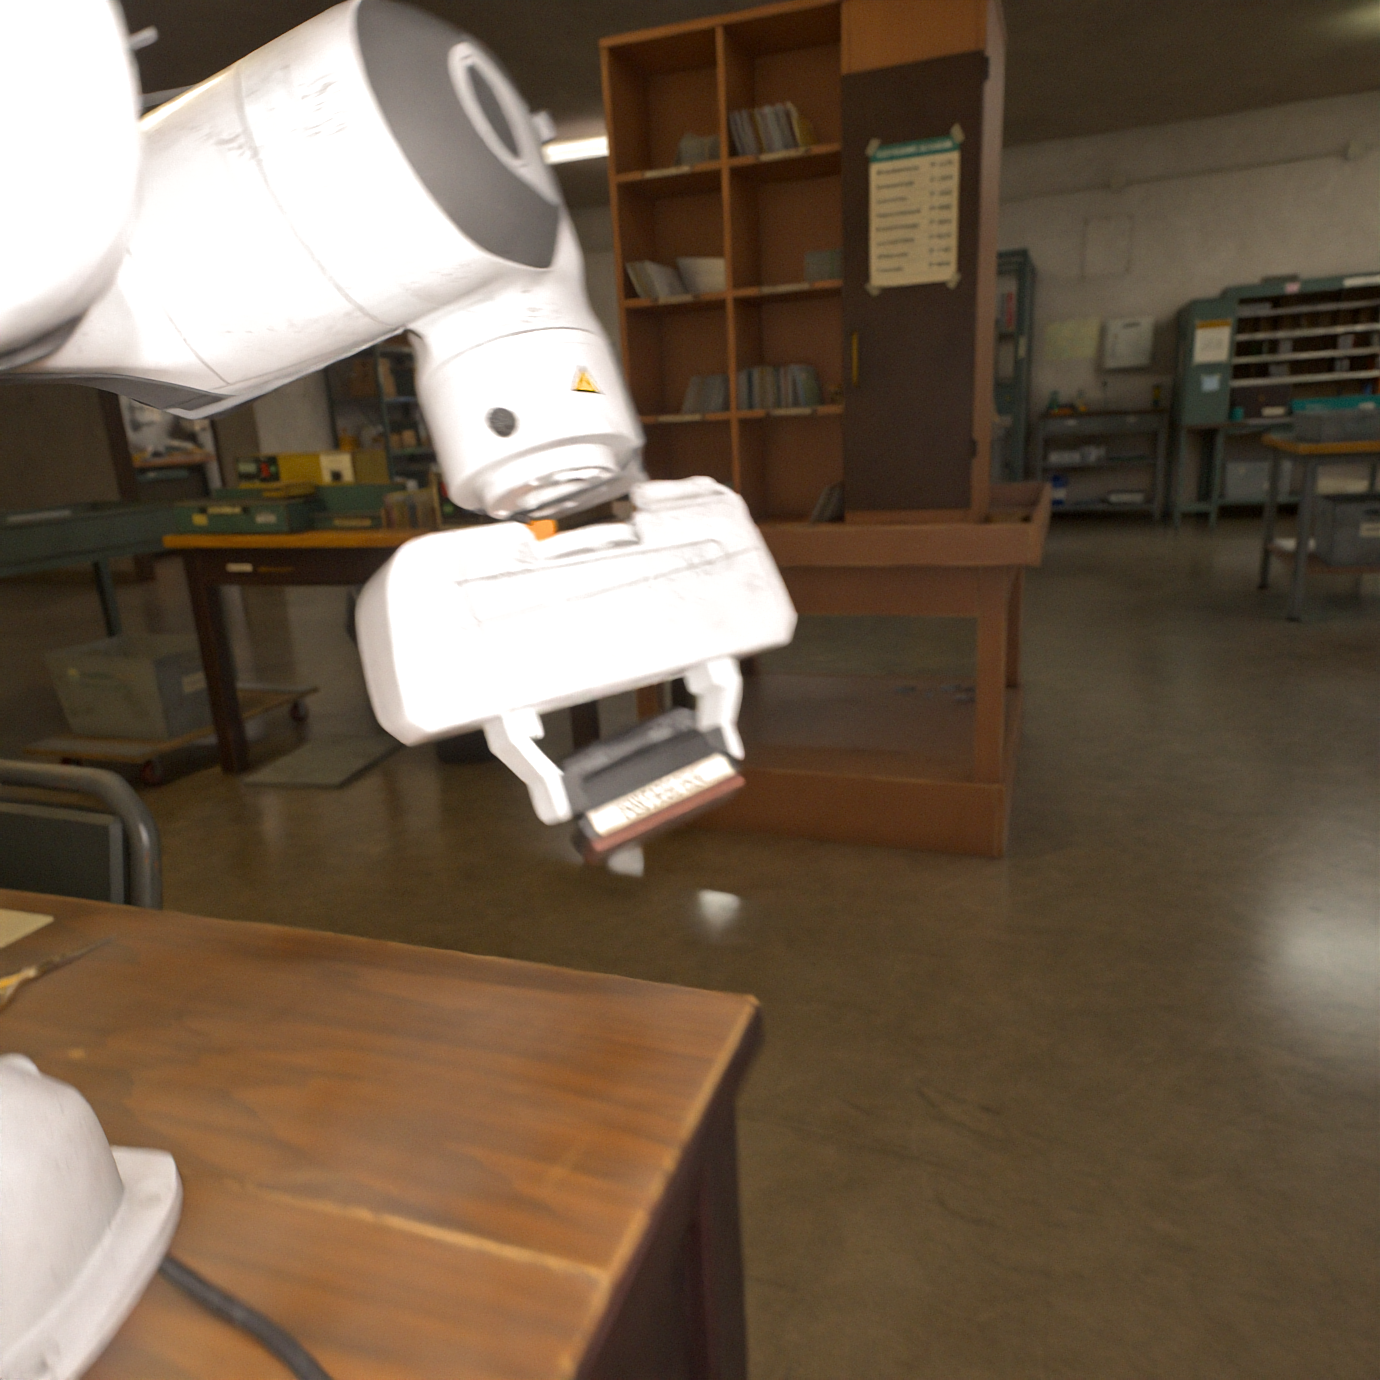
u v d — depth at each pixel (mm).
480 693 398
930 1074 1750
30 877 886
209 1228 452
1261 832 2614
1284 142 8011
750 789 2728
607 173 8642
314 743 3724
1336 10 5995
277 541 3121
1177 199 8330
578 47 5699
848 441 2603
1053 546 7526
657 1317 544
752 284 2783
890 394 2538
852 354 2544
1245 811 2744
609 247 9973
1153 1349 1246
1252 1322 1277
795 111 2531
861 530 2383
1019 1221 1438
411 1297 410
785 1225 1450
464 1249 431
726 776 442
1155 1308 1299
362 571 3092
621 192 2686
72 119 165
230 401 402
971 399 2478
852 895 2392
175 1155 498
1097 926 2200
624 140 2691
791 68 2689
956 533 2312
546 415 417
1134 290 8592
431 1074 546
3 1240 387
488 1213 449
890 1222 1446
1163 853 2524
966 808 2538
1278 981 1973
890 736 2923
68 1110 437
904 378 2517
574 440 425
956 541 2317
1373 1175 1497
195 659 3715
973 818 2538
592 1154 480
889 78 2361
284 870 2709
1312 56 6813
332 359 407
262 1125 515
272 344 379
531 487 439
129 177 187
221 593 4311
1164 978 1998
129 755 3318
